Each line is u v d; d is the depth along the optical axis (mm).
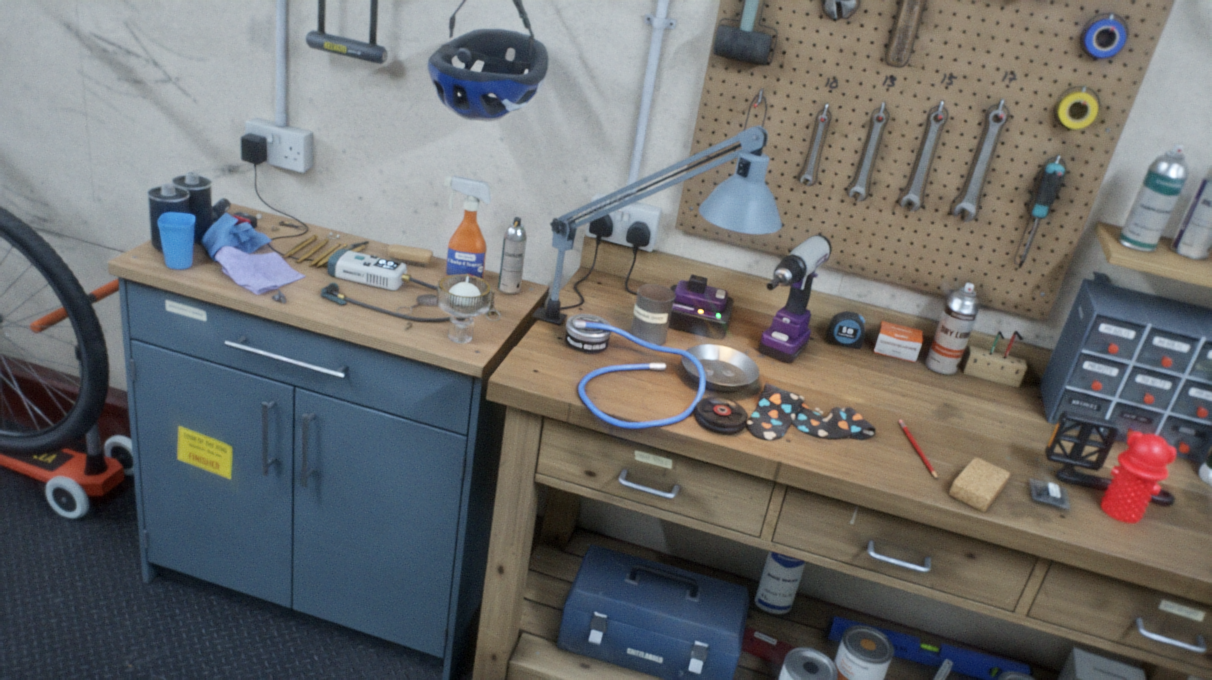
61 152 2560
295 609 2407
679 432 1761
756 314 2210
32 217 2674
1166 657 1741
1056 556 1673
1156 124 1888
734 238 2169
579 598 2140
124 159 2520
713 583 2220
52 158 2575
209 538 2380
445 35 2170
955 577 1779
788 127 2039
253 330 2083
